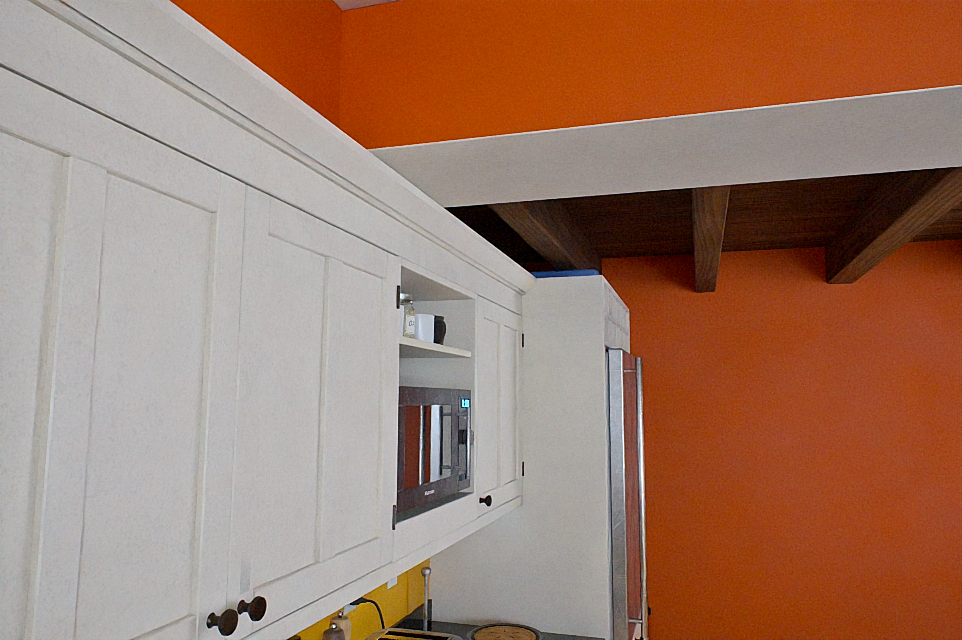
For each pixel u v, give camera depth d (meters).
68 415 0.724
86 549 0.753
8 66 0.674
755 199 2.523
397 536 1.490
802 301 3.284
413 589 2.455
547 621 2.459
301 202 1.167
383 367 1.458
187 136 0.908
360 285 1.387
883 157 1.319
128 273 0.821
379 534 1.417
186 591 0.896
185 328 0.909
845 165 1.365
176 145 0.888
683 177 1.443
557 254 2.600
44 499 0.696
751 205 2.600
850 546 3.109
